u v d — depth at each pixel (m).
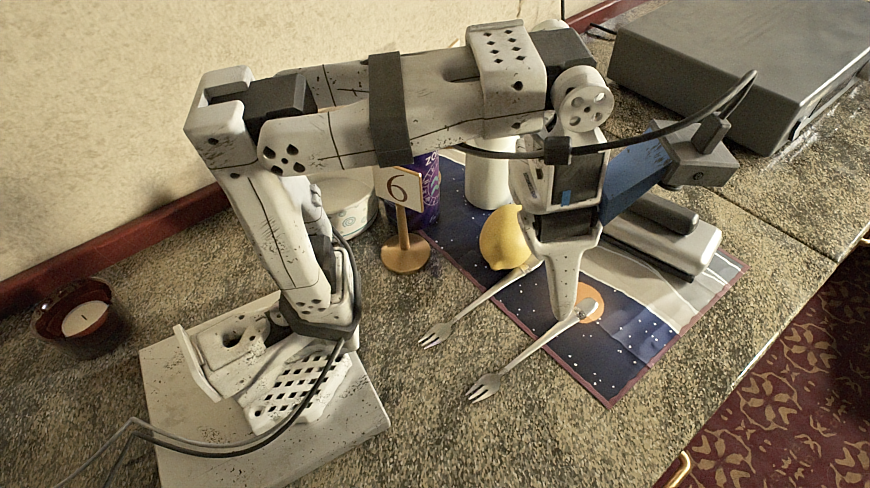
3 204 0.416
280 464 0.351
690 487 1.148
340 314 0.324
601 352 0.422
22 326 0.451
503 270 0.482
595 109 0.213
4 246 0.436
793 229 0.511
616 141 0.210
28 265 0.459
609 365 0.414
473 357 0.422
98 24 0.385
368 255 0.499
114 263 0.497
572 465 0.363
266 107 0.218
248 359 0.333
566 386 0.403
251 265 0.493
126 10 0.392
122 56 0.409
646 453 0.368
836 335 1.402
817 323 1.428
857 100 0.661
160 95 0.446
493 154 0.243
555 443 0.374
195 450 0.358
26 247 0.448
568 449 0.371
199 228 0.528
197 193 0.520
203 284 0.478
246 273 0.486
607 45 0.770
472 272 0.481
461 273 0.482
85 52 0.390
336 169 0.220
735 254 0.491
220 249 0.508
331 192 0.552
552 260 0.290
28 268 0.460
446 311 0.453
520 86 0.212
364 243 0.509
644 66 0.636
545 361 0.418
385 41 0.573
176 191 0.513
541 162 0.249
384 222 0.529
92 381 0.414
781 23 0.635
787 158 0.585
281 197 0.247
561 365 0.415
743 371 0.410
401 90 0.217
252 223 0.246
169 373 0.399
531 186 0.278
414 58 0.237
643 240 0.468
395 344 0.432
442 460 0.367
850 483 1.147
